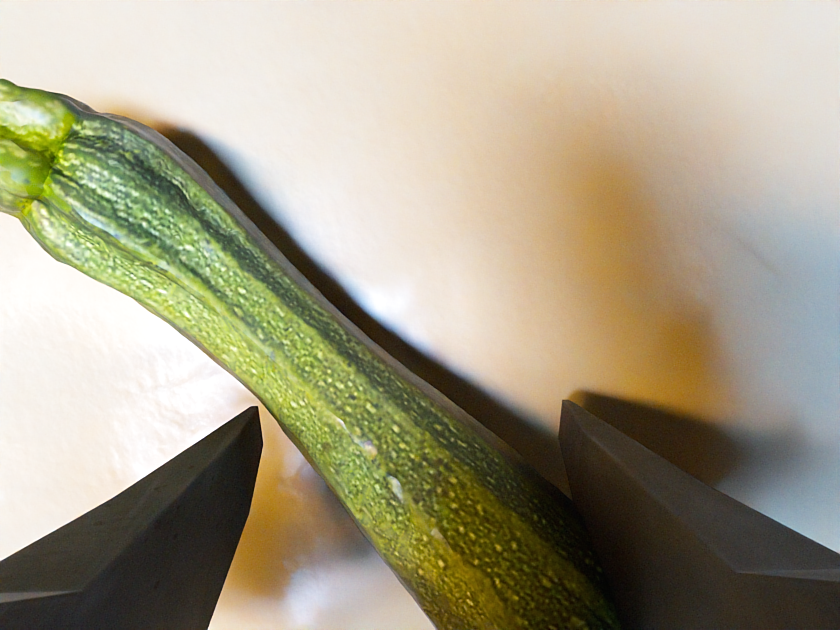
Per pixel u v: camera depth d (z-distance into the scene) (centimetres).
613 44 13.4
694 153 13.4
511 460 11.2
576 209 13.4
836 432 13.5
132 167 10.3
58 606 6.3
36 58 13.4
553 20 13.4
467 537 10.1
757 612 6.6
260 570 13.6
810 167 13.4
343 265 13.5
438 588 10.2
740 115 13.4
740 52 13.4
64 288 13.5
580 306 13.5
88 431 13.5
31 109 9.9
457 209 13.4
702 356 13.5
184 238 10.7
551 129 13.4
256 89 13.4
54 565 7.1
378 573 13.6
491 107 13.4
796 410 13.5
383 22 13.4
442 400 11.5
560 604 9.9
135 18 13.4
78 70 13.4
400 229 13.4
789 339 13.5
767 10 13.4
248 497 11.4
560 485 13.6
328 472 10.9
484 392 13.5
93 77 13.4
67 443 13.5
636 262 13.5
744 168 13.4
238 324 10.8
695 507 8.3
